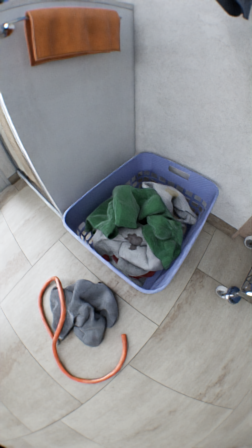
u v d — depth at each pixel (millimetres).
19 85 184
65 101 306
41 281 573
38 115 274
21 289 543
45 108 277
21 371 322
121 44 273
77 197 568
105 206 566
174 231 450
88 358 408
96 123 438
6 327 431
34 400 240
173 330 470
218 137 415
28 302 514
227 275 575
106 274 600
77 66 253
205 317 487
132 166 630
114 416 251
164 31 215
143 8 150
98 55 263
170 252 451
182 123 463
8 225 739
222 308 498
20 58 135
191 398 289
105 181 542
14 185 944
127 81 407
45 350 406
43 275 589
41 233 709
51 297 470
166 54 287
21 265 608
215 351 401
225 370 342
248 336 409
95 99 373
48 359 385
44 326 465
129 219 426
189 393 306
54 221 749
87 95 343
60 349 418
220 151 445
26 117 252
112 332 472
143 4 134
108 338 458
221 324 462
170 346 435
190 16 132
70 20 101
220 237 681
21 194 879
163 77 364
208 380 330
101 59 280
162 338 455
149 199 485
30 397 245
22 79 179
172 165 597
